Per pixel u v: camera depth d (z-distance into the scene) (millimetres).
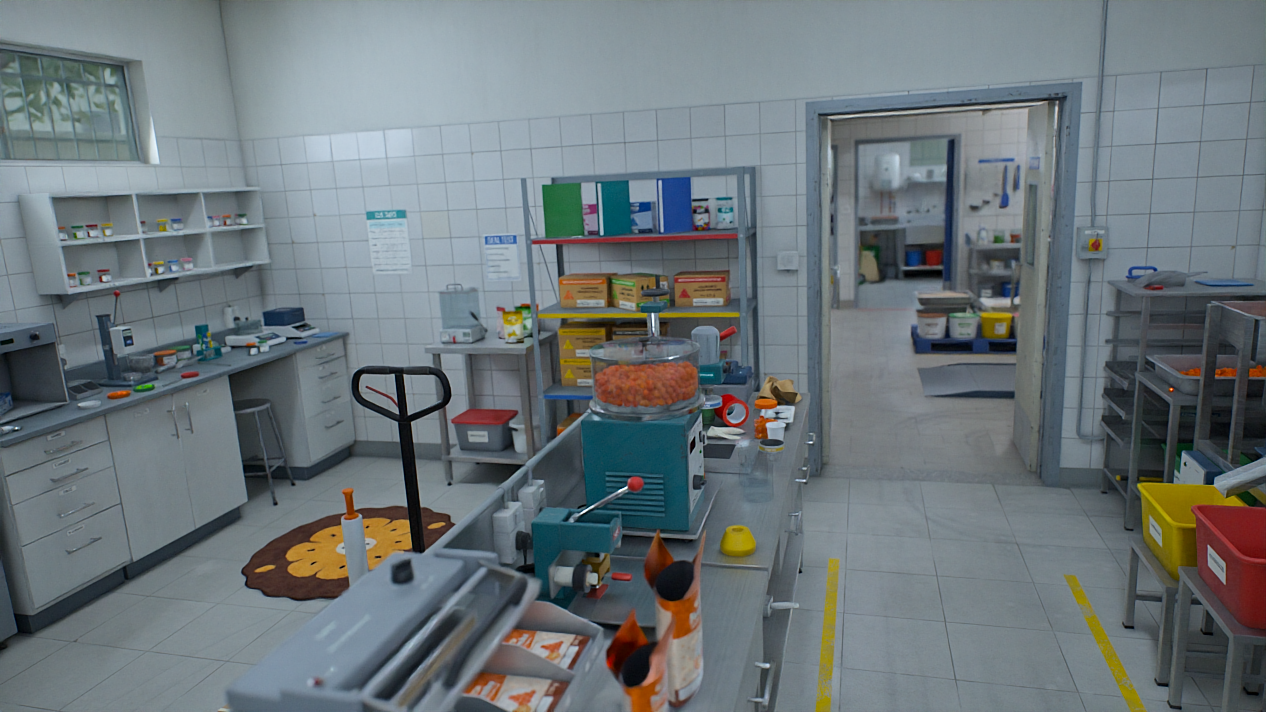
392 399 2891
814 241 4689
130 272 4609
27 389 3951
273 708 966
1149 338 4352
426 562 1289
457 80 5042
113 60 4712
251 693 972
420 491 5068
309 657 1039
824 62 4478
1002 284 10177
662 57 4695
